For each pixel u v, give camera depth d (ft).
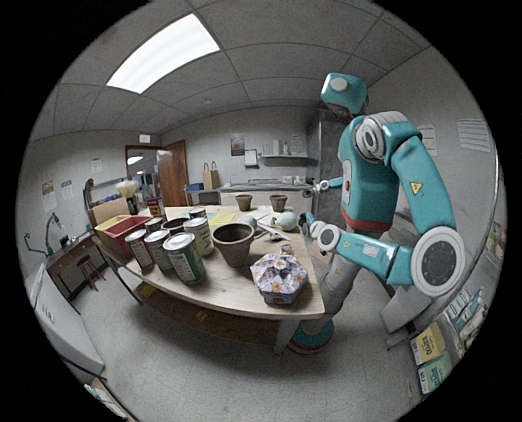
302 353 1.603
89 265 1.918
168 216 2.465
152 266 0.936
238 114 6.025
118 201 1.640
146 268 0.885
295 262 0.791
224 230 1.140
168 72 1.521
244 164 6.944
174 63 1.234
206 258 1.142
